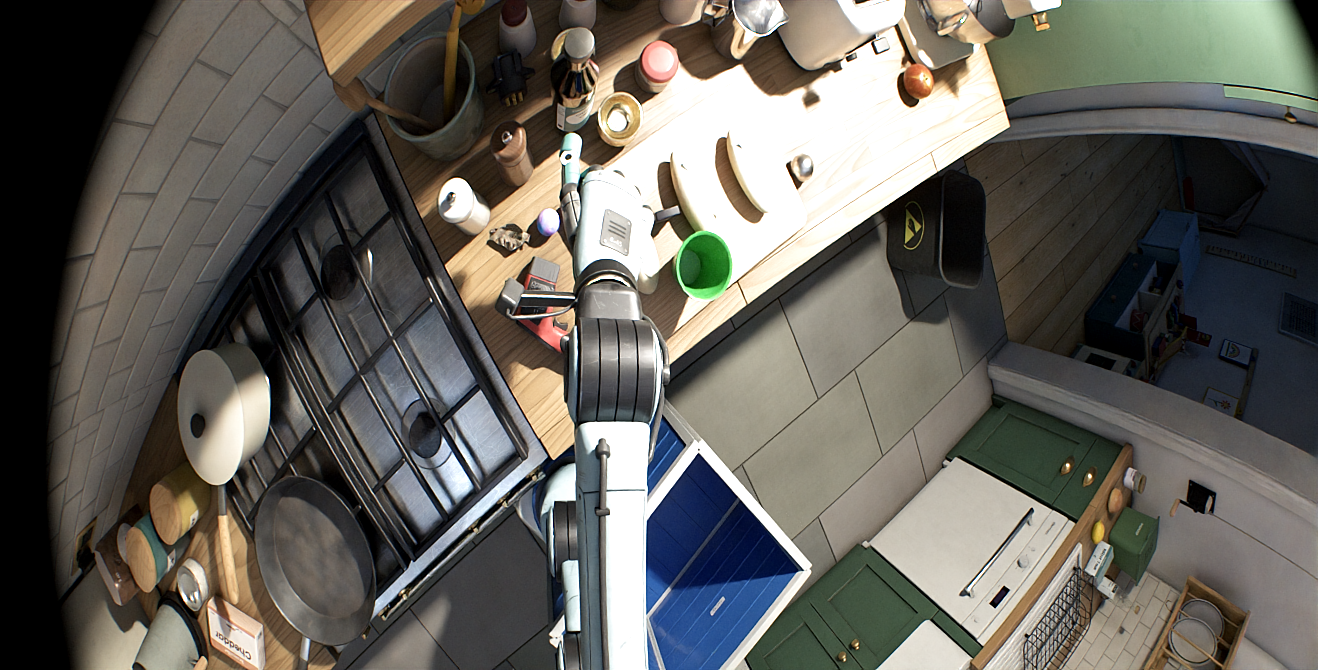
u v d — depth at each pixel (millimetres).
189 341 448
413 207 609
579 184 483
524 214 667
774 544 1468
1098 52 597
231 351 452
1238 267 2276
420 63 460
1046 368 2004
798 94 761
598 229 451
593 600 395
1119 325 2375
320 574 633
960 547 1833
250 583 594
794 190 783
